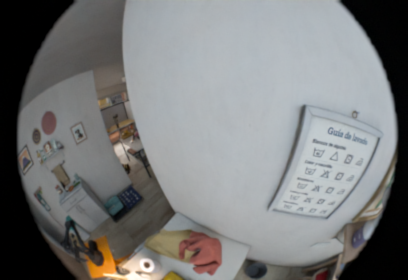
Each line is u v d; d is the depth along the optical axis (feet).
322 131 0.487
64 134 2.694
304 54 0.393
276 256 1.626
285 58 0.475
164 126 1.342
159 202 5.806
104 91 10.453
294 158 0.642
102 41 1.709
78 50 1.217
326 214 0.610
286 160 0.749
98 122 4.479
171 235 2.189
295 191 0.760
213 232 2.270
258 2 0.331
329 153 0.494
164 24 0.712
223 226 1.852
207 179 1.357
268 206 1.039
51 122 1.834
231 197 1.284
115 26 1.382
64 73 1.602
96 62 2.869
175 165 1.613
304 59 0.409
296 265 1.523
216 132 0.986
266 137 0.771
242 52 0.592
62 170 2.420
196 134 1.119
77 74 2.623
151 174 7.992
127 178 6.520
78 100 3.152
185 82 0.919
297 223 0.906
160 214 5.095
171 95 1.067
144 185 6.982
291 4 0.224
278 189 0.867
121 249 2.808
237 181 1.112
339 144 0.426
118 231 3.691
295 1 0.187
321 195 0.613
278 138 0.723
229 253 1.726
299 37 0.351
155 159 1.923
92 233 2.861
